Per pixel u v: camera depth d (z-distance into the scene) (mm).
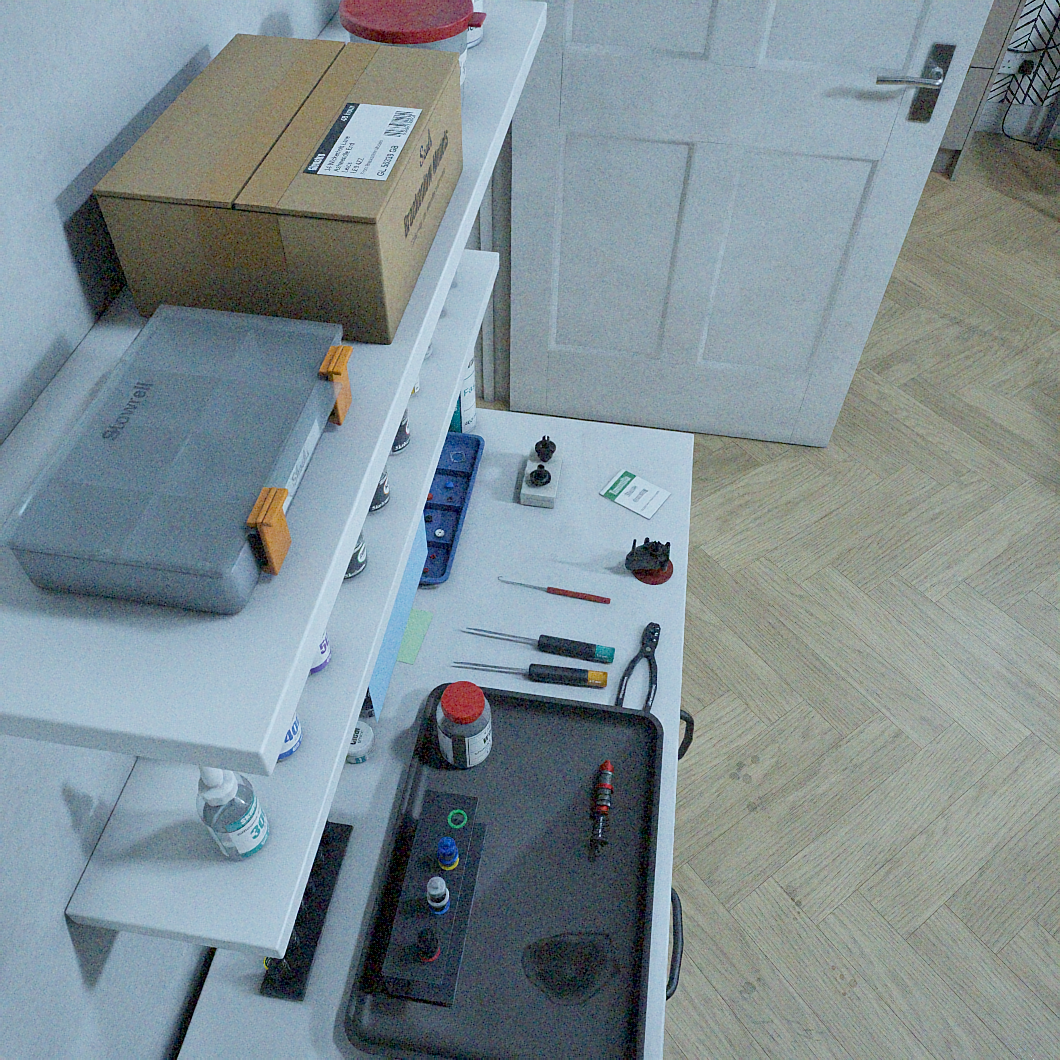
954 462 2528
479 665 1044
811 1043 1574
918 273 3140
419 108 566
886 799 1871
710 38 1803
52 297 511
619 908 877
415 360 547
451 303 1063
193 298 541
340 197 494
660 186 2055
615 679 1047
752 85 1854
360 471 475
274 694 387
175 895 614
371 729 970
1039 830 1834
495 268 1123
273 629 409
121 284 578
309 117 554
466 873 888
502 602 1115
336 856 898
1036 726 1990
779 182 2006
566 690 1036
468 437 1280
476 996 823
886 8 1722
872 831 1826
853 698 2026
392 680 1040
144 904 610
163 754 384
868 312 2203
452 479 1248
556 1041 801
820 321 2254
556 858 908
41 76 479
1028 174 3616
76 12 500
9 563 431
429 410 940
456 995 824
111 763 644
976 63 3243
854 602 2202
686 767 1909
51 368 519
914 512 2401
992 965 1664
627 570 1152
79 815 610
